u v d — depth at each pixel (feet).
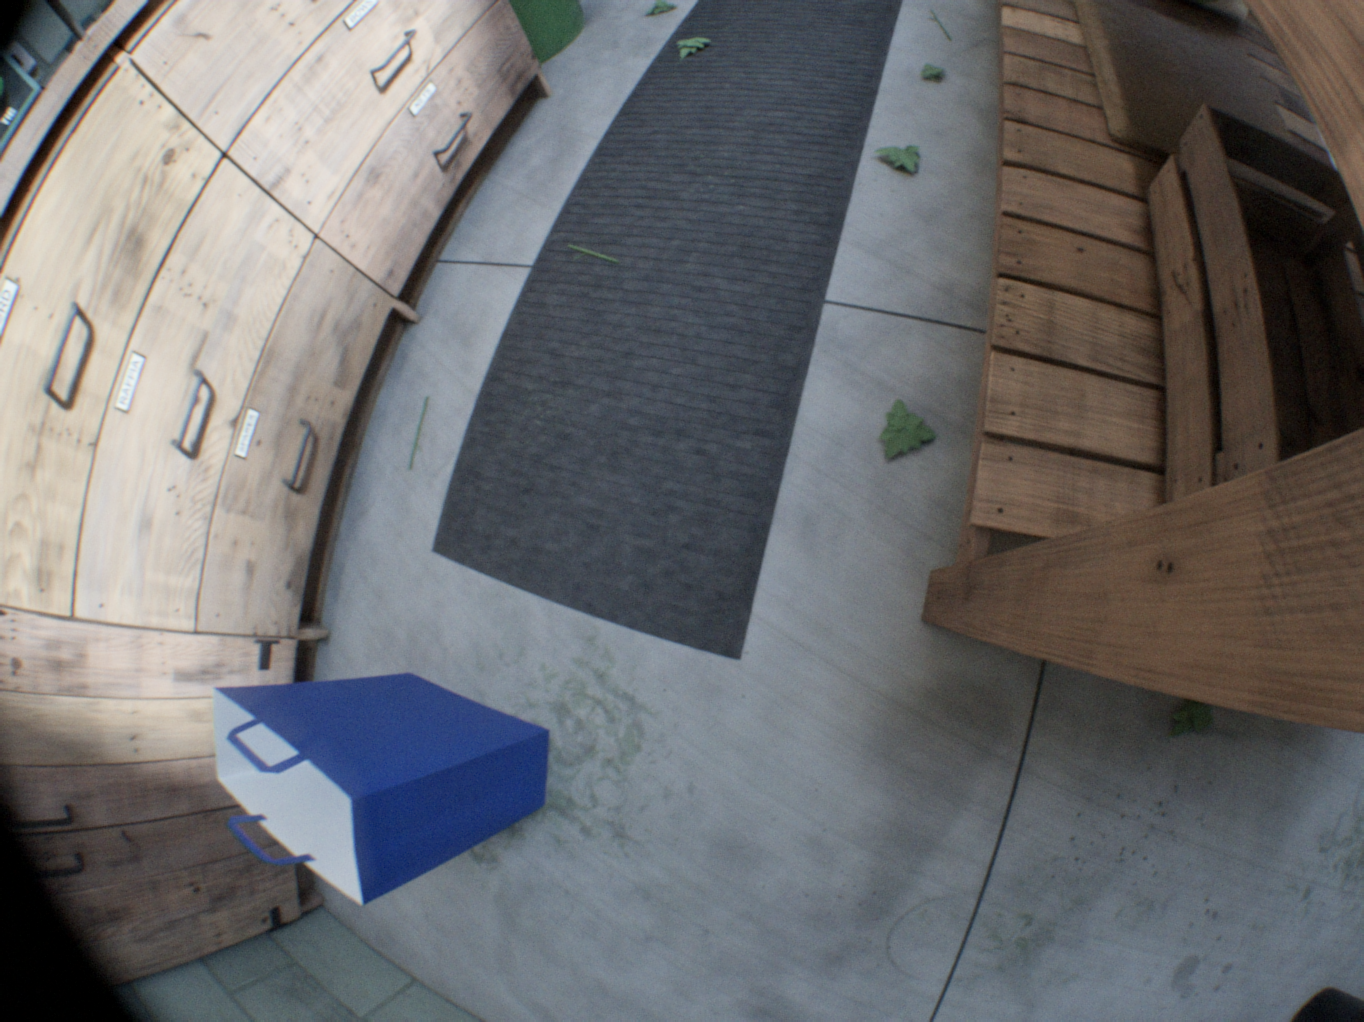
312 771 1.397
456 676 2.338
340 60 1.619
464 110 2.730
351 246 2.204
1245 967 1.506
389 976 1.489
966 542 1.956
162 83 0.672
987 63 3.524
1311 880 1.649
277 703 1.204
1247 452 1.311
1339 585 0.274
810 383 2.751
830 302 2.885
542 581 2.476
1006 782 2.131
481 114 2.904
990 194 3.089
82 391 0.681
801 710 2.288
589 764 2.211
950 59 3.538
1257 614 0.368
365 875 0.889
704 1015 1.720
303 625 2.213
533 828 2.087
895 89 3.419
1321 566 0.300
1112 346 1.982
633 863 2.044
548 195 3.256
